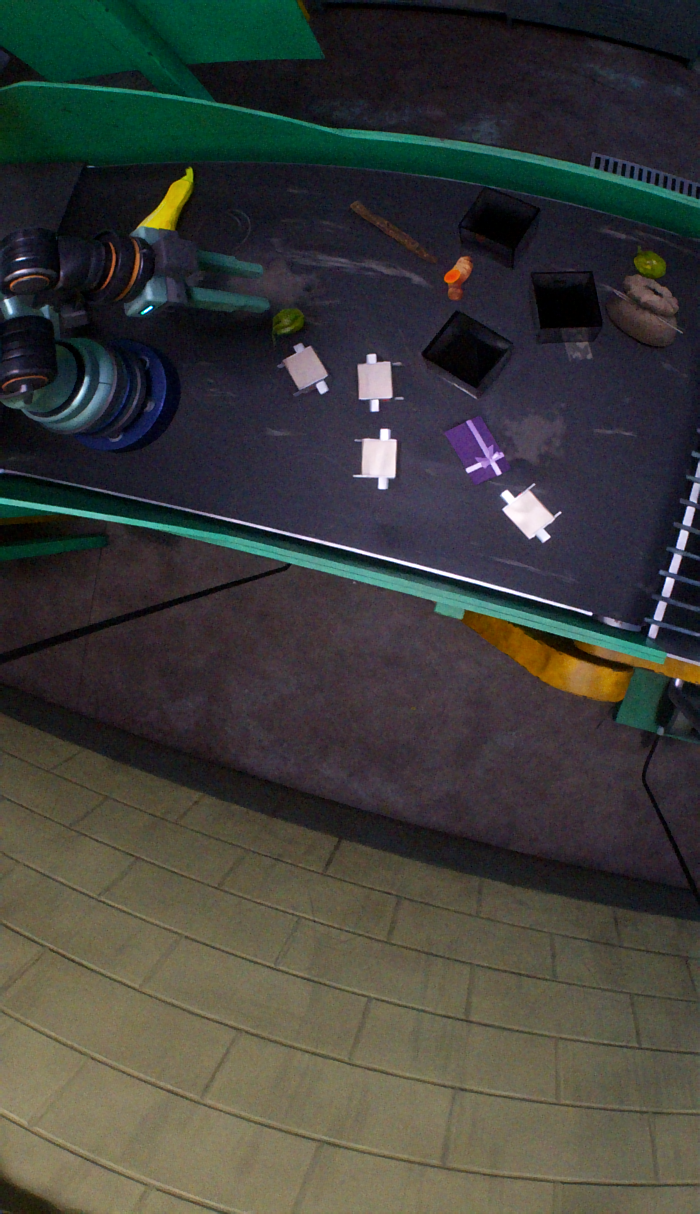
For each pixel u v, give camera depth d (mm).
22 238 378
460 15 1376
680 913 1630
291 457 863
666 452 751
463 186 734
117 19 453
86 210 856
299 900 1455
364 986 1194
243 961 1198
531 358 768
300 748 1982
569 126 1423
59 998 953
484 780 1872
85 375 706
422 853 1784
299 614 1903
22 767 1704
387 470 810
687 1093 906
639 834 1793
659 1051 1045
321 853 1683
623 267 711
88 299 474
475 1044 1058
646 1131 810
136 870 1412
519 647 918
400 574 822
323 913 1423
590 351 748
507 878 1723
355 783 1964
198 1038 957
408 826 1927
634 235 696
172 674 2033
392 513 848
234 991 1103
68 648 2109
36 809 1529
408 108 1517
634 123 1367
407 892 1577
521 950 1395
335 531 869
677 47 1140
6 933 1070
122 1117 734
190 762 2019
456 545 837
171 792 1810
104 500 914
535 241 731
